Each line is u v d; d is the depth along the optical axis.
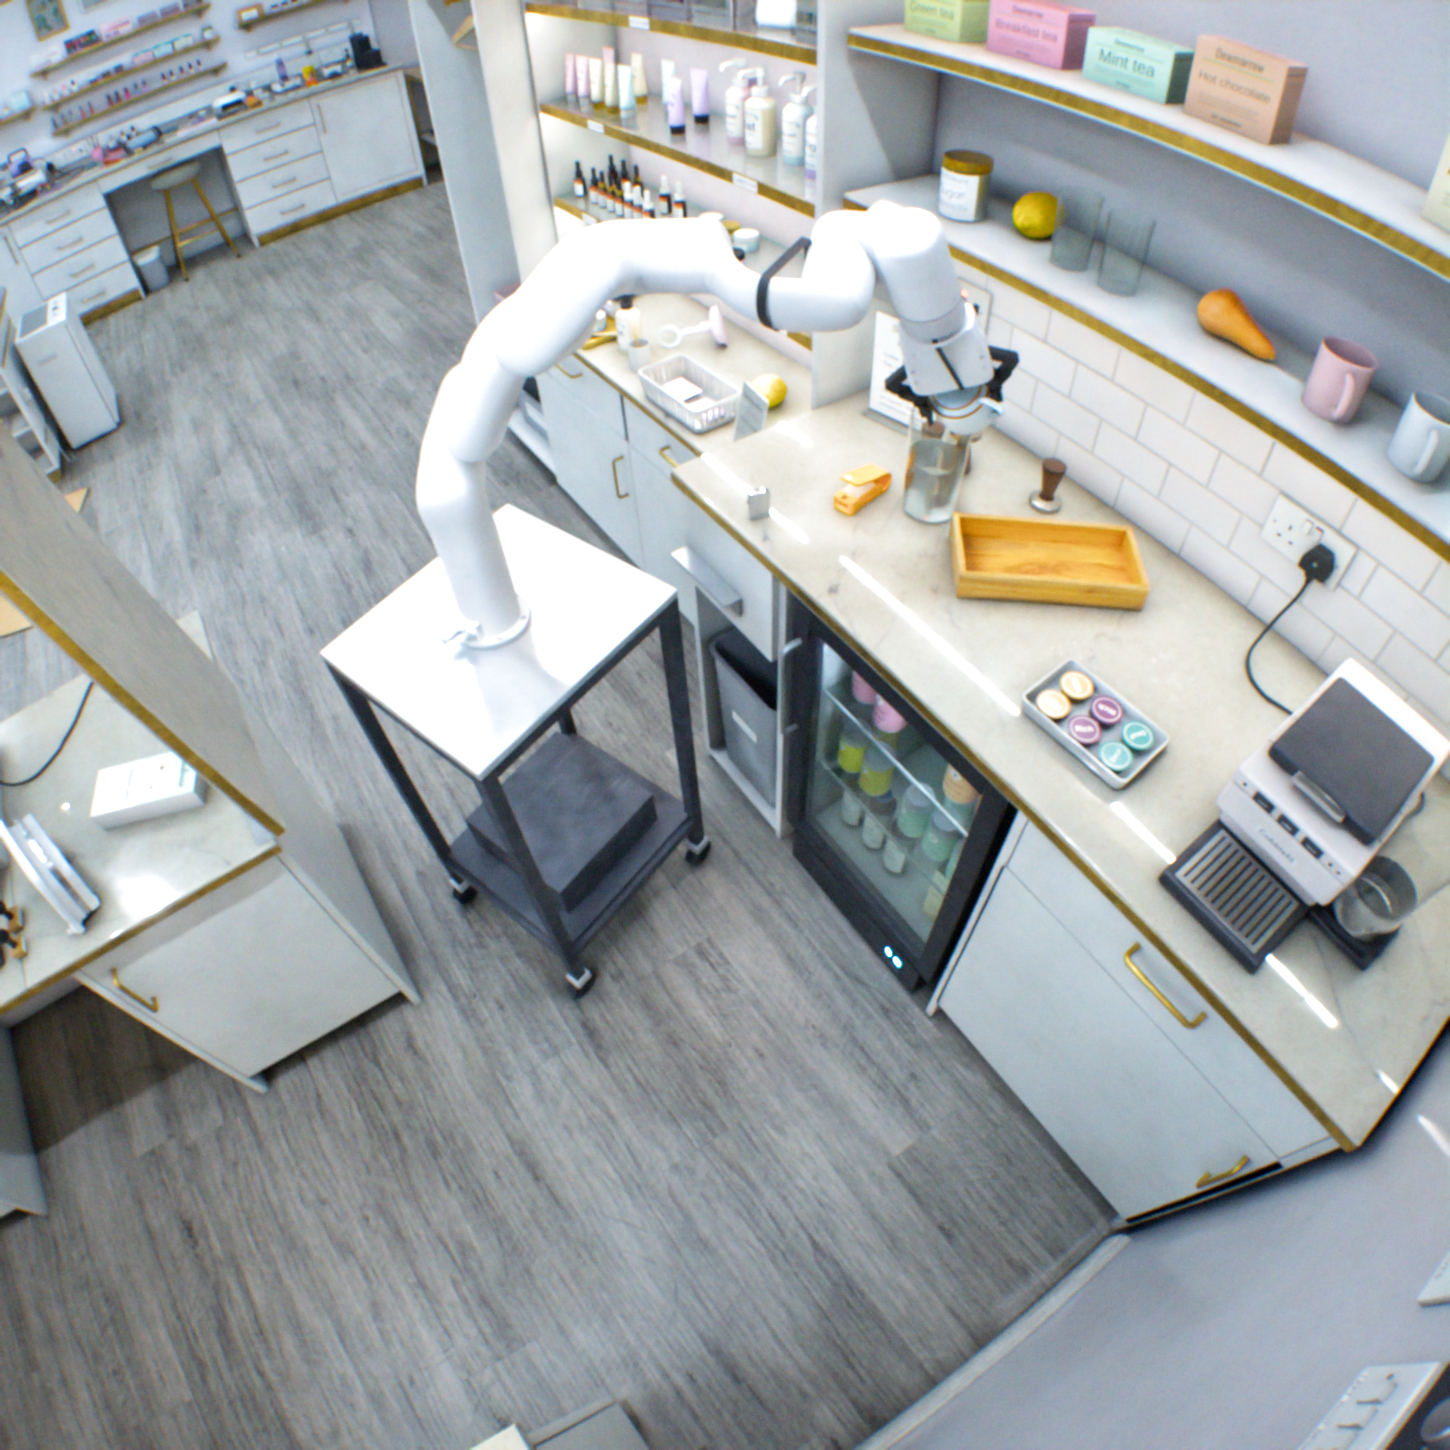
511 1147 1.707
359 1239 1.583
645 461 2.164
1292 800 0.810
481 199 2.519
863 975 1.912
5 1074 1.713
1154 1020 1.116
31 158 3.763
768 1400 1.391
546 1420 1.373
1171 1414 0.633
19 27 3.281
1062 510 1.467
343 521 2.971
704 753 2.294
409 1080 1.796
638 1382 1.418
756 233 1.820
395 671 1.331
